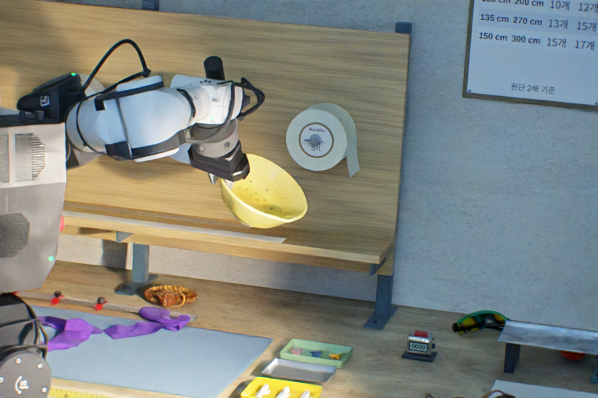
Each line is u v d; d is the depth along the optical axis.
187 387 3.226
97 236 3.852
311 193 3.699
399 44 3.580
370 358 3.459
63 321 3.556
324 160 3.574
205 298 3.797
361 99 3.626
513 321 3.489
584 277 3.725
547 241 3.730
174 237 3.651
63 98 2.993
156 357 3.385
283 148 3.694
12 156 2.790
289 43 3.641
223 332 3.563
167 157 3.768
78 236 4.019
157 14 3.704
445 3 3.678
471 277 3.791
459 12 3.674
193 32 3.692
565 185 3.694
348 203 3.682
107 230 3.842
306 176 3.694
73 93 2.974
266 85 3.674
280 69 3.658
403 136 3.665
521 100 3.665
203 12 3.823
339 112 3.591
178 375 3.290
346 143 3.553
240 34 3.665
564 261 3.729
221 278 3.947
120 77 3.757
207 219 3.754
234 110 3.045
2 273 2.853
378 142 3.636
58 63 3.788
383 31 3.726
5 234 2.930
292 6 3.767
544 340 3.405
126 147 2.812
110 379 3.244
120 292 3.789
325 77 3.636
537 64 3.640
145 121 2.795
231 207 3.263
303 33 3.629
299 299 3.831
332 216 3.697
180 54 3.710
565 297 3.746
